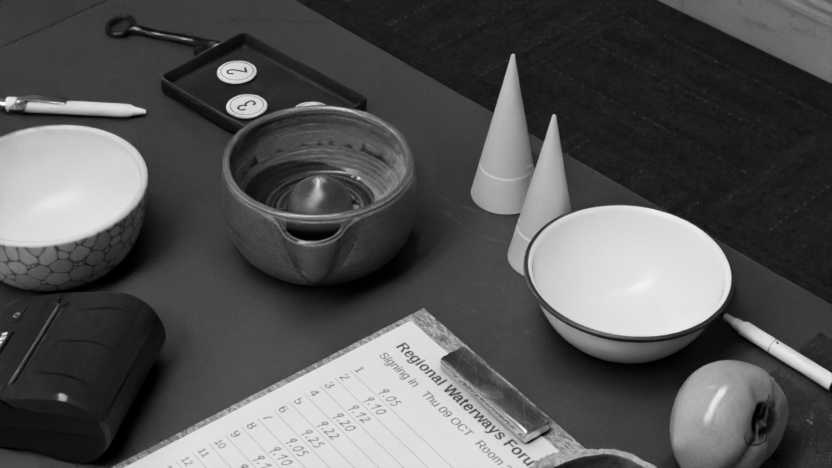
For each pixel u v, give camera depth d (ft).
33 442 3.770
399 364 4.031
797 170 9.627
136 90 4.983
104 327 3.831
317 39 5.219
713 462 3.608
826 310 4.228
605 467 3.460
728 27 10.766
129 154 4.371
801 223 9.236
